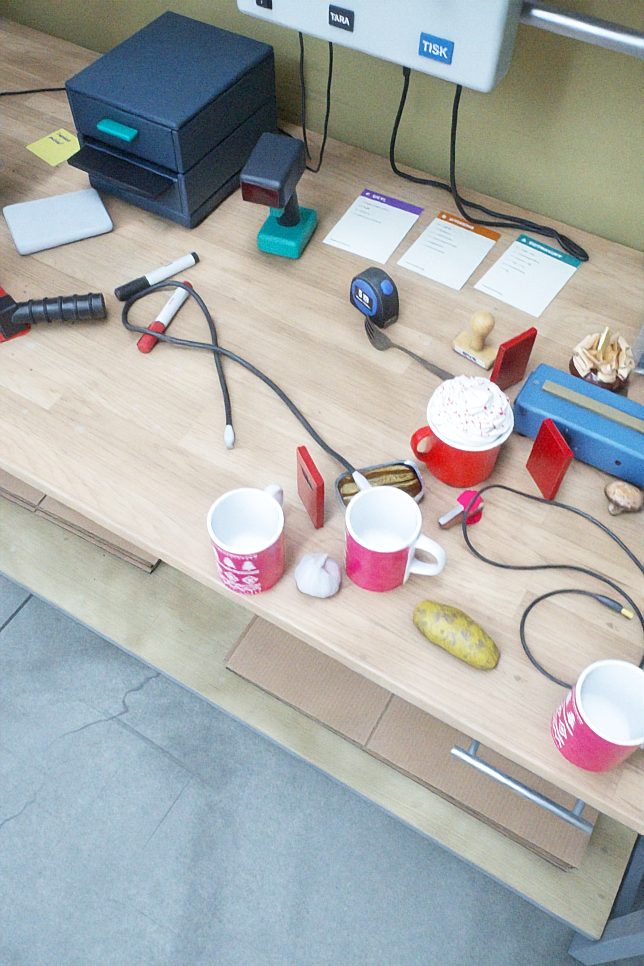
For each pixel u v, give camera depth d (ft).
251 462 3.281
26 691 5.689
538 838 4.405
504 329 3.721
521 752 2.651
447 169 4.401
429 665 2.812
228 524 2.956
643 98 3.599
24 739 5.503
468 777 4.579
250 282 3.867
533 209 4.302
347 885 5.035
